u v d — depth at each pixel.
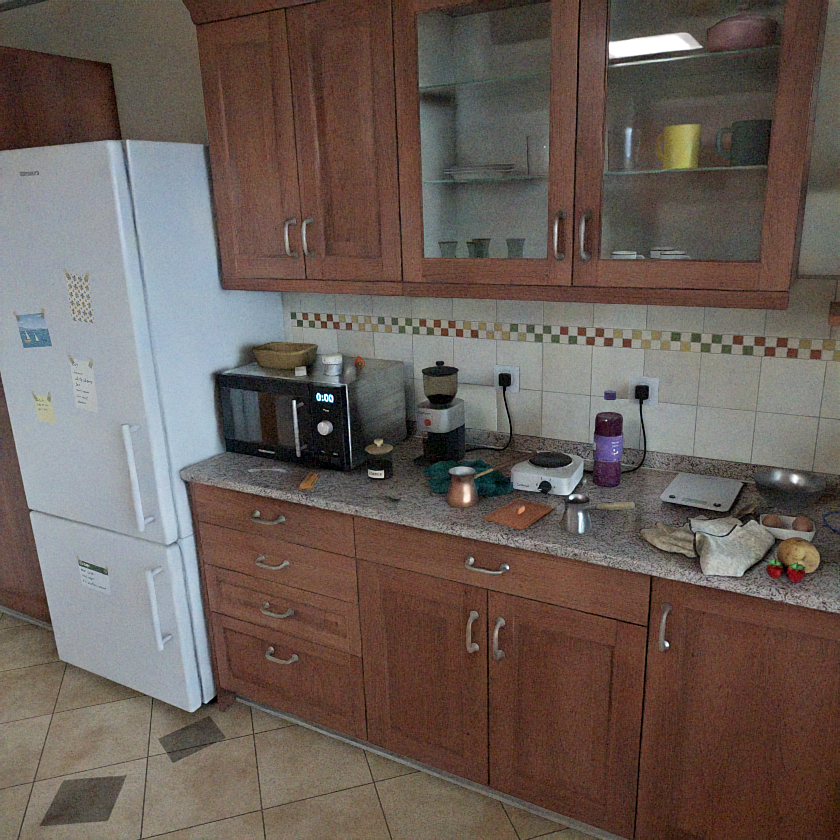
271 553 2.217
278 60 2.028
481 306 2.287
